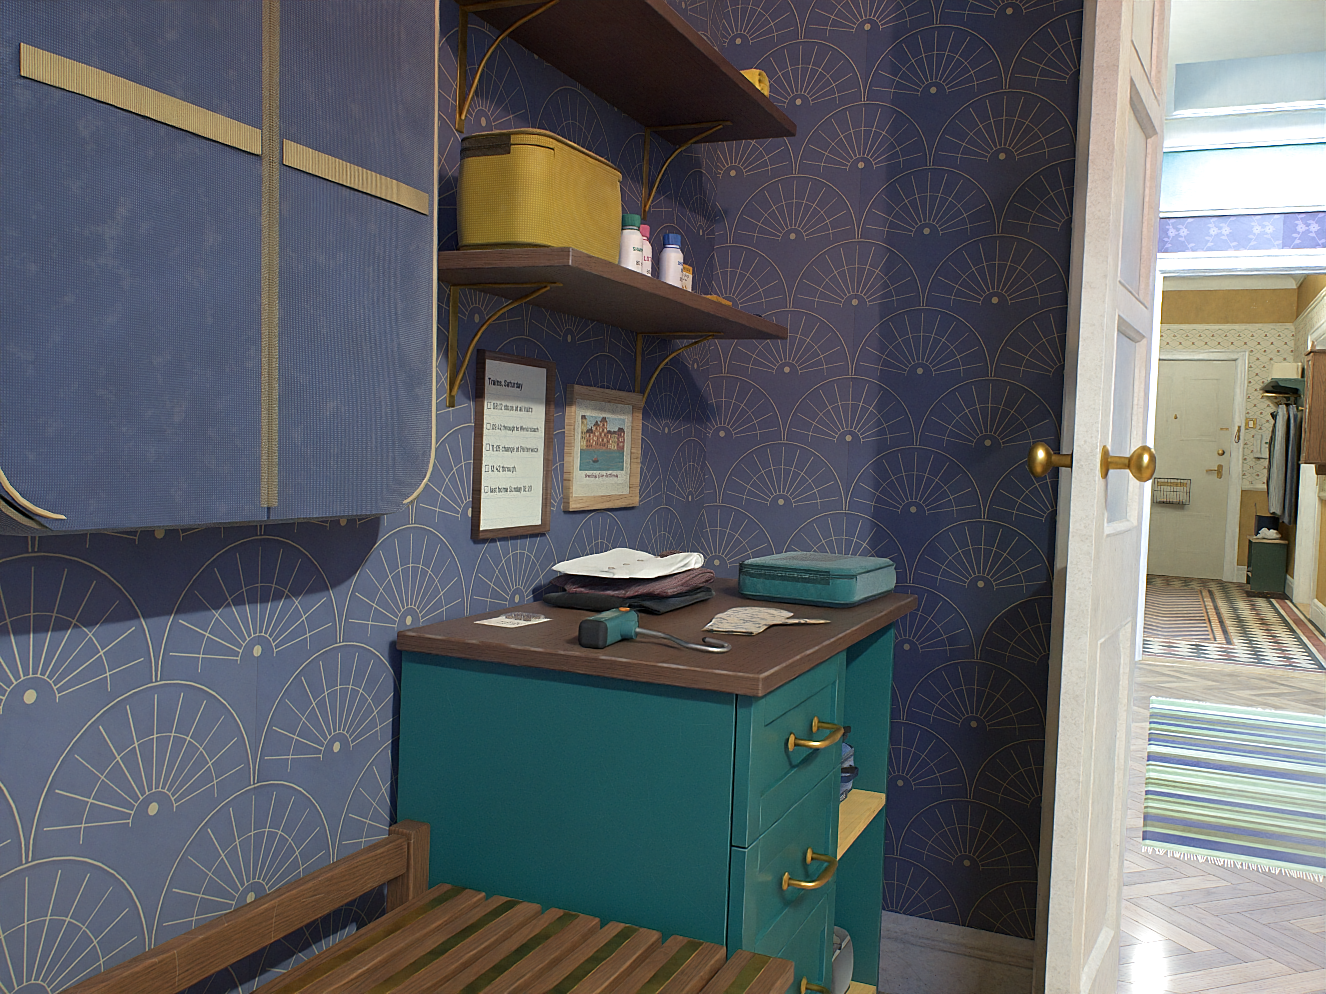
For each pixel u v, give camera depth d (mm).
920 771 2201
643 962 1181
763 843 1290
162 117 902
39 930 989
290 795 1270
